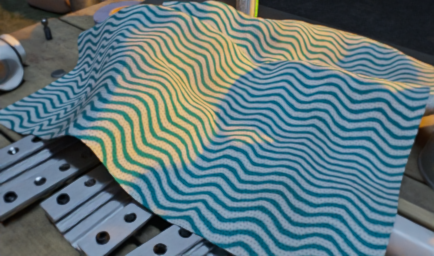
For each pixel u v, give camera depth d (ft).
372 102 0.897
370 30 7.467
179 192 0.761
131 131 0.752
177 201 0.742
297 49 1.200
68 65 1.271
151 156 0.777
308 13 8.108
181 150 0.823
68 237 0.730
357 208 0.693
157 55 0.916
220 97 0.981
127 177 0.740
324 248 0.627
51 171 0.813
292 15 8.006
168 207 0.727
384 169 0.825
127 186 0.733
